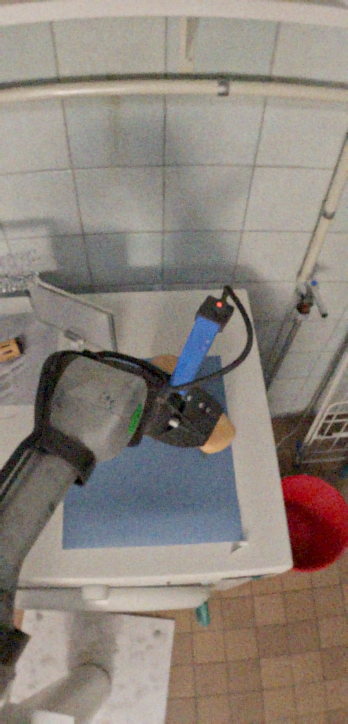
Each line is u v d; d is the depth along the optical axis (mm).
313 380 1410
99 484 657
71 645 1211
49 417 305
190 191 770
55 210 786
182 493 648
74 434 311
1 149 665
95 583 610
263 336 1179
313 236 875
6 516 257
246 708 1129
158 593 758
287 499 1409
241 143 688
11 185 729
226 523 628
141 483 660
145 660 1195
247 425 716
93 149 684
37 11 337
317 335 1188
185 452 689
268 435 707
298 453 1489
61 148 677
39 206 775
